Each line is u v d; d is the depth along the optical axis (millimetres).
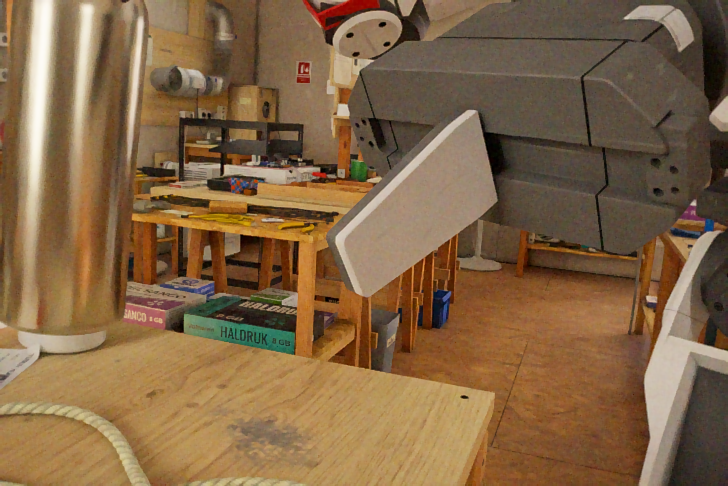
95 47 384
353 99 232
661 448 626
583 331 3606
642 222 172
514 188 200
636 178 173
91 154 396
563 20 204
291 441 413
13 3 386
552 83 167
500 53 190
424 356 3063
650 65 161
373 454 403
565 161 187
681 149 153
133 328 610
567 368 3010
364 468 386
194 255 2419
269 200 2153
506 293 4369
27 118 384
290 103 5845
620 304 4252
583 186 184
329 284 3186
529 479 2011
